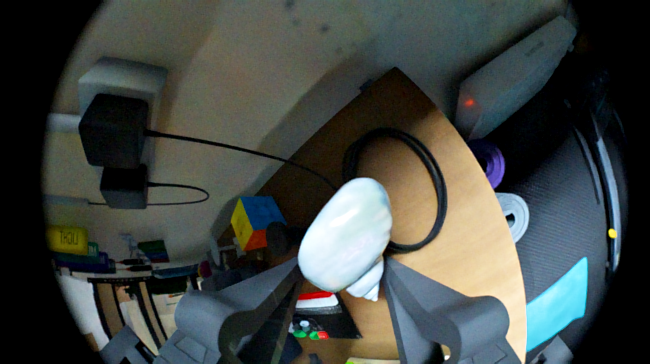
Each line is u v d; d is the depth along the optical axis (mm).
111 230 143
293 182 222
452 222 116
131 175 81
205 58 93
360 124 170
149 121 75
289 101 192
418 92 135
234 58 110
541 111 409
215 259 266
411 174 139
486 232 97
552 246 344
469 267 102
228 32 84
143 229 231
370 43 152
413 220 136
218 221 411
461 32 147
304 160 213
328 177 190
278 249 162
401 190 144
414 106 138
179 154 163
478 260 98
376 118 160
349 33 133
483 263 95
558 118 324
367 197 68
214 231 466
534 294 349
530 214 485
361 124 169
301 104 205
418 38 156
